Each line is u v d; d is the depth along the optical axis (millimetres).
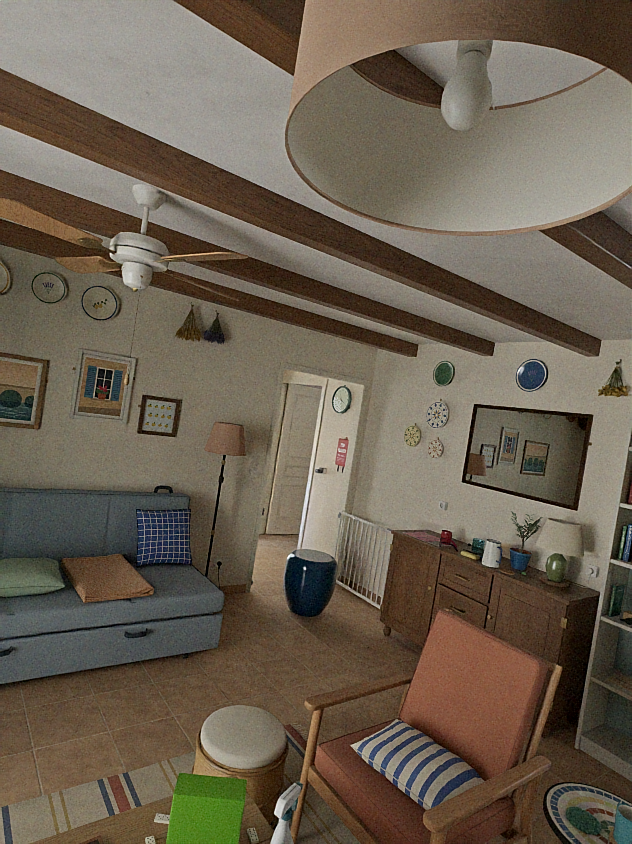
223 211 1822
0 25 1176
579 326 3129
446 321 3569
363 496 5113
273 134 1464
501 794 1637
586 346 3295
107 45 1187
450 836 1627
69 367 3527
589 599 3068
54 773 2171
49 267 3390
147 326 3808
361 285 2963
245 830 1512
